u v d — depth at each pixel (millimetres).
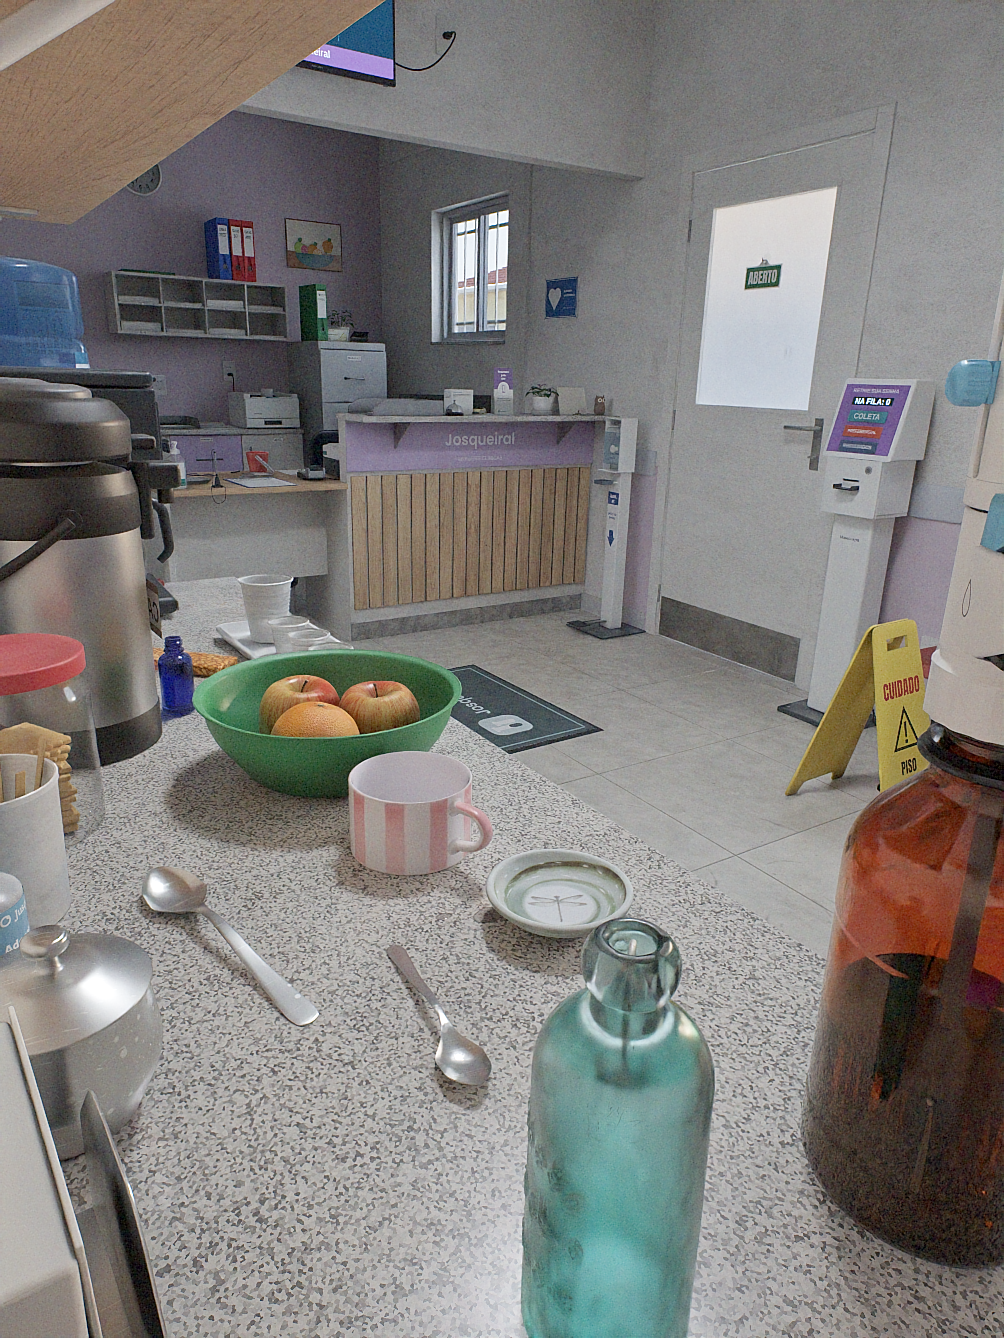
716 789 2849
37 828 545
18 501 711
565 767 2978
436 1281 356
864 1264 368
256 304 6014
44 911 561
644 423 4370
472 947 559
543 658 4113
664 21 3900
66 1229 249
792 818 2674
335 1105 438
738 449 3900
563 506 4714
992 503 301
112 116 498
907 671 2595
